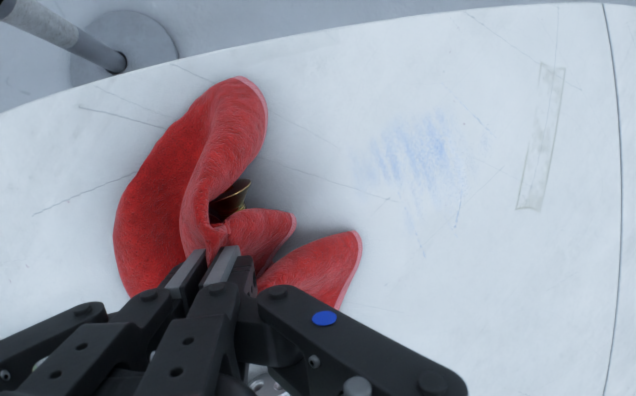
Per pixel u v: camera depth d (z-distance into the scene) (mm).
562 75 224
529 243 243
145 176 165
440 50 203
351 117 200
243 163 154
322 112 196
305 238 208
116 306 193
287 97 191
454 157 218
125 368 68
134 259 169
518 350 262
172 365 56
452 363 250
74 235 181
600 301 274
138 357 72
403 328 234
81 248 183
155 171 169
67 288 185
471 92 212
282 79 189
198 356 58
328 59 191
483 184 226
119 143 178
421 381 53
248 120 160
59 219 178
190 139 177
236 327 87
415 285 230
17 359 65
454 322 242
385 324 231
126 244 167
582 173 243
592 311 274
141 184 165
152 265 175
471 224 230
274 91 189
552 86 224
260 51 183
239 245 144
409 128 208
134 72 173
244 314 89
